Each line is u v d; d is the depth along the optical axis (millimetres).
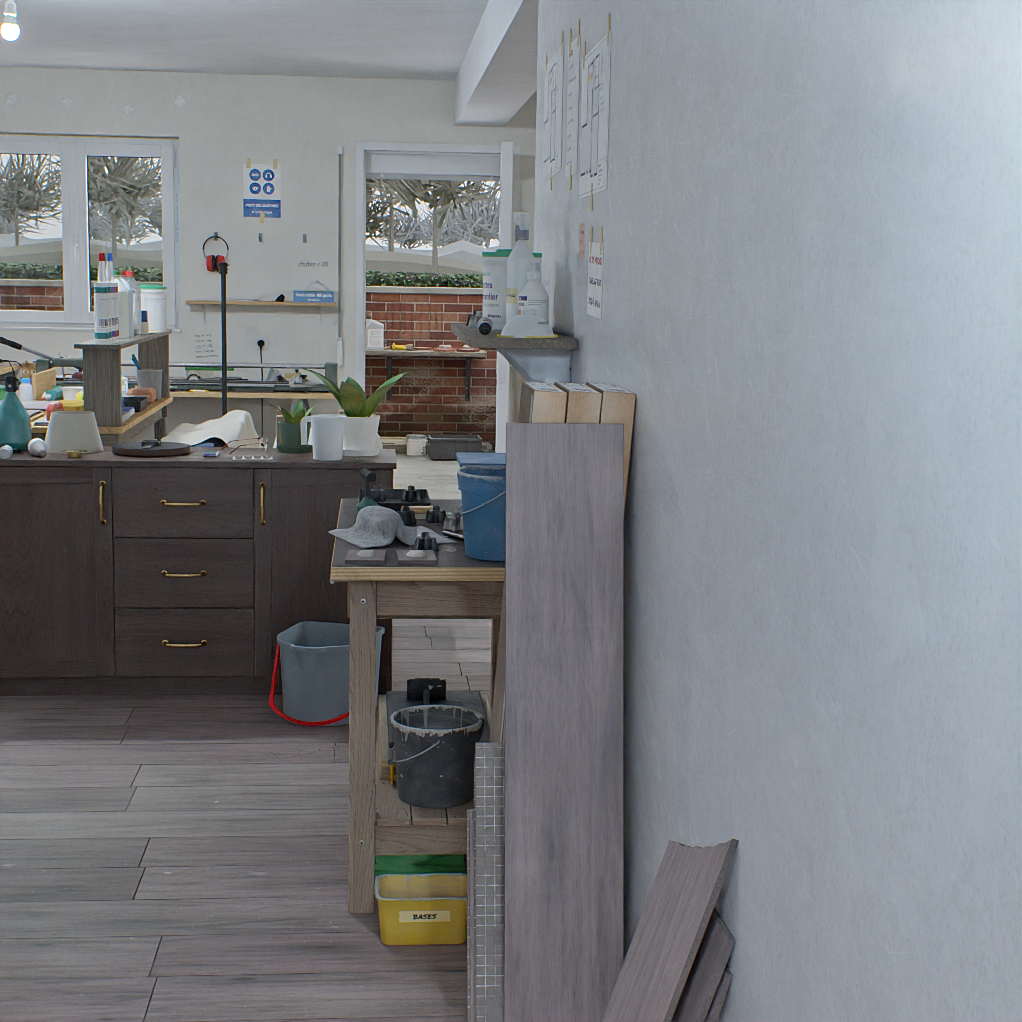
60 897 3650
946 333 1240
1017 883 1099
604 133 3097
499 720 2845
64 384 8528
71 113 8928
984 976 1158
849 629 1488
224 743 4846
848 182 1500
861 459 1454
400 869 3687
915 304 1312
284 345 9215
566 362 3602
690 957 1944
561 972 2664
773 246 1781
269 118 9020
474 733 3640
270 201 9086
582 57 3449
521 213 3781
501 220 8372
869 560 1429
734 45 1983
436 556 3566
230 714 5160
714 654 2075
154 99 8953
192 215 9064
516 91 7313
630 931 2738
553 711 2678
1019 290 1101
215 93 8975
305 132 9047
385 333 12718
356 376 9274
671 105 2404
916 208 1311
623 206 2863
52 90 8902
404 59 8199
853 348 1481
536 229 4415
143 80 8933
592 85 3274
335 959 3347
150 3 6614
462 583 3508
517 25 5361
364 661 3504
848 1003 1486
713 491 2087
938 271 1259
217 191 9056
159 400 6952
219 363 8646
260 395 8533
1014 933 1104
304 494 5293
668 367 2413
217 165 9034
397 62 8322
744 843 1903
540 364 3598
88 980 3231
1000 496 1132
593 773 2680
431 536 3819
